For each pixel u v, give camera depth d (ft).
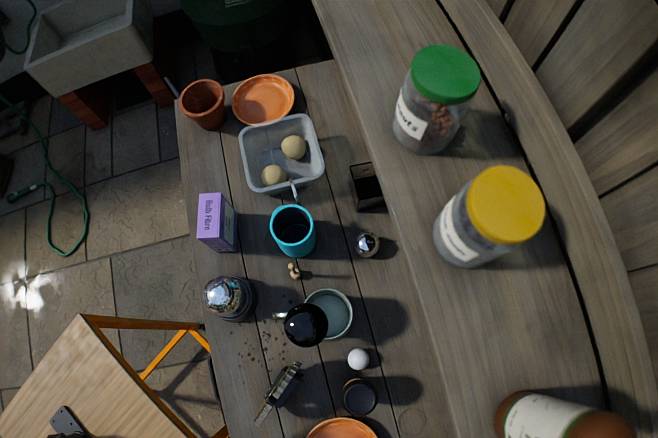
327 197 2.602
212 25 4.522
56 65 4.490
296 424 2.157
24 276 5.469
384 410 2.156
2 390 4.861
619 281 0.996
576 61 1.050
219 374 2.272
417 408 2.147
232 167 2.712
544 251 1.367
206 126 2.724
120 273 5.409
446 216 1.227
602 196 1.222
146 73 5.372
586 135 1.221
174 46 6.741
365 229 2.519
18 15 4.710
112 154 6.096
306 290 2.414
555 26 1.161
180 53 6.694
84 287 5.366
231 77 5.904
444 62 1.171
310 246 2.332
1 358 5.033
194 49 6.701
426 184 1.479
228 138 2.791
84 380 2.333
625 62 0.840
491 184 1.029
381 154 1.529
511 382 1.225
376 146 1.542
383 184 1.492
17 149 6.306
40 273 5.474
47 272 5.473
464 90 1.133
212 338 2.346
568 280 1.324
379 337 2.298
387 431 2.114
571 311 1.286
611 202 1.173
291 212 2.283
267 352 2.304
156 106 6.347
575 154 1.139
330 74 2.929
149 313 5.202
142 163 5.975
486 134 1.538
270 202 2.613
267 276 2.455
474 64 1.165
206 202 2.178
